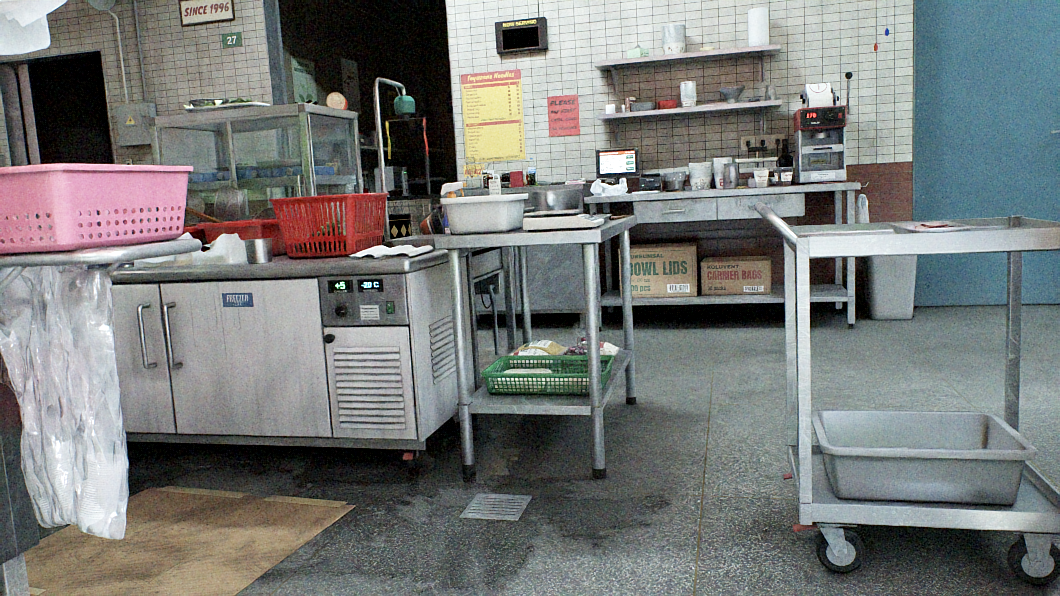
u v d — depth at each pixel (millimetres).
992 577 1659
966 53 4656
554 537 1969
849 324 4368
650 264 4695
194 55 5783
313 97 6939
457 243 2324
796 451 2032
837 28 4708
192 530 2129
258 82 5686
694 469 2377
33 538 1578
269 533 2081
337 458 2668
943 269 4848
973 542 1817
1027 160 4655
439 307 2602
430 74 9498
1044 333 3966
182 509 2283
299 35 6744
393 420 2424
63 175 1129
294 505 2264
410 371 2394
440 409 2590
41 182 1129
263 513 2219
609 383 2581
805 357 1632
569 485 2307
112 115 6024
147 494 2420
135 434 2716
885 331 4239
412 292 2385
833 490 1761
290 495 2355
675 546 1883
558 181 5249
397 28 8746
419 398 2419
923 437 1904
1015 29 4578
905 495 1697
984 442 1864
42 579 1892
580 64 5108
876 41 4666
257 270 2467
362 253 2461
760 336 4297
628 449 2590
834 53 4730
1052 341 3781
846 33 4699
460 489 2324
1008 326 1877
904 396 3011
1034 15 4545
